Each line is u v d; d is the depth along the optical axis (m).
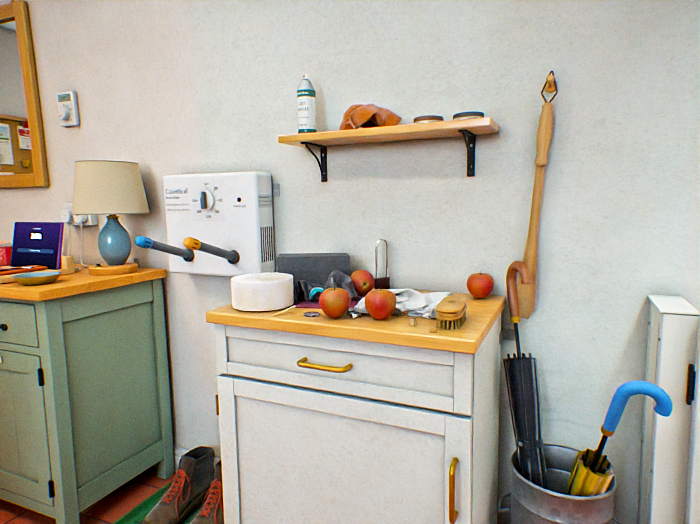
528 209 1.199
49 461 1.436
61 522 1.448
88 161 1.524
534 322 1.229
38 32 1.857
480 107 1.216
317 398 1.037
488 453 1.116
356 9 1.319
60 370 1.401
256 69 1.477
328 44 1.367
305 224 1.476
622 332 1.148
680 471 0.987
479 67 1.205
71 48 1.796
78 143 1.850
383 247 1.377
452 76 1.235
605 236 1.136
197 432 1.788
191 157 1.630
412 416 0.947
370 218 1.382
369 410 0.987
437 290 1.326
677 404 0.973
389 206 1.353
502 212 1.226
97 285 1.473
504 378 1.280
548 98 1.149
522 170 1.193
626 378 1.158
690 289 1.081
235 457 1.160
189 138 1.623
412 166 1.310
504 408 1.291
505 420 1.294
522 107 1.175
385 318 1.007
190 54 1.574
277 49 1.437
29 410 1.457
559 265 1.186
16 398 1.477
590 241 1.151
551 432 1.248
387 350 0.951
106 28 1.711
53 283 1.438
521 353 1.253
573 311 1.187
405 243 1.347
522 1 1.146
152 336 1.715
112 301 1.550
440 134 1.198
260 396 1.103
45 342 1.372
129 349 1.628
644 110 1.073
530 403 1.123
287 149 1.468
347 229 1.418
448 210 1.284
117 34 1.694
